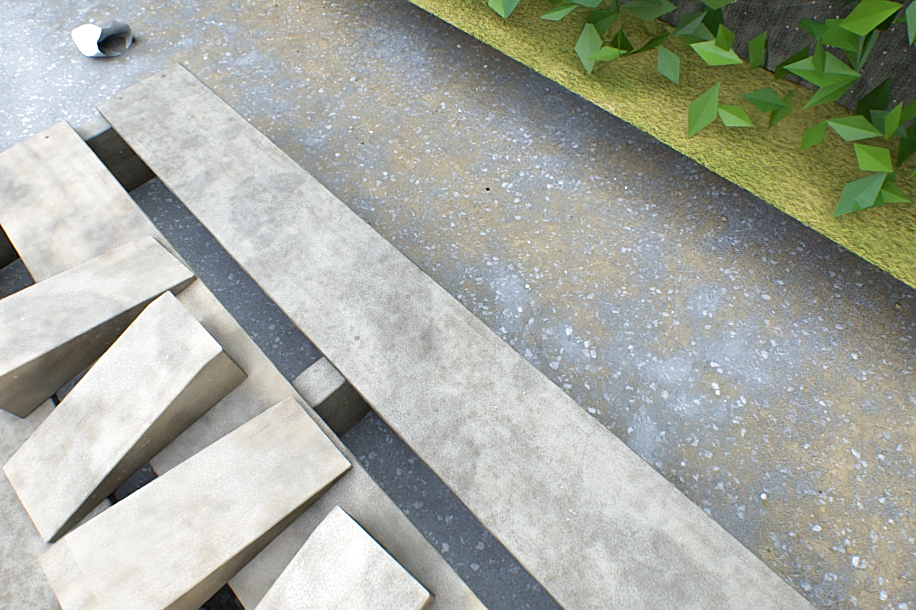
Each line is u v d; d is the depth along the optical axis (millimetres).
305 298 525
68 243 572
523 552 398
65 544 354
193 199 601
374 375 479
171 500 386
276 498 400
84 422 431
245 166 626
